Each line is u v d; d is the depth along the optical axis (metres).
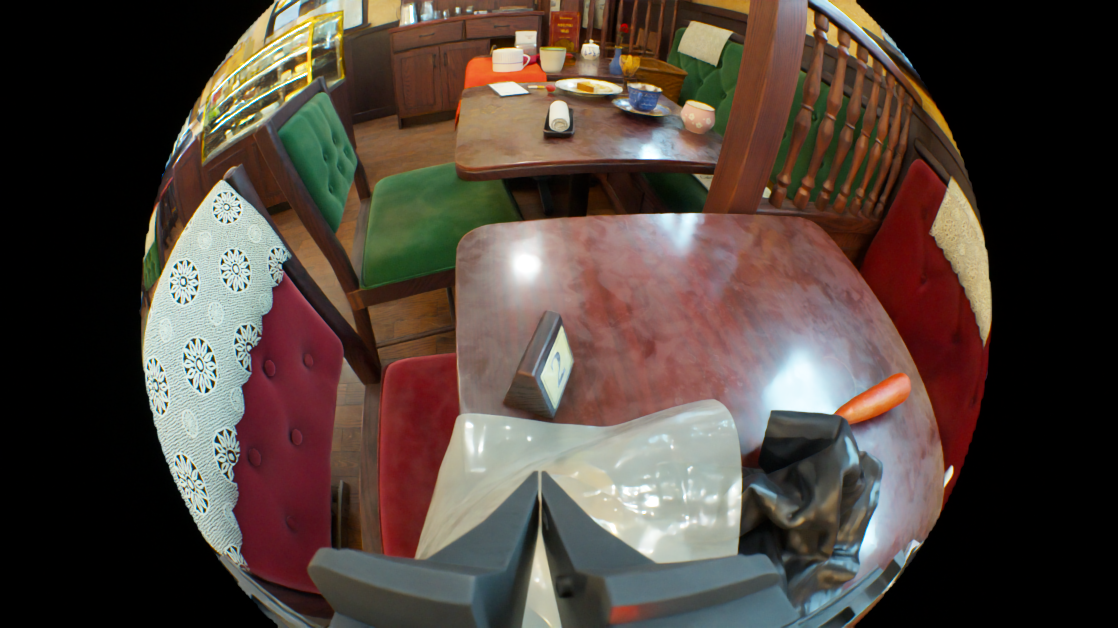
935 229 0.445
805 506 0.163
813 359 0.334
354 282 0.747
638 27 1.958
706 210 0.629
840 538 0.191
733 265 0.425
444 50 1.929
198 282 0.204
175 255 0.163
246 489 0.195
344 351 0.530
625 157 0.601
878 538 0.182
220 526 0.124
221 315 0.232
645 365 0.323
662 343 0.340
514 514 0.081
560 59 1.034
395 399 0.532
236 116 1.274
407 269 0.785
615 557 0.062
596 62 1.286
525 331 0.341
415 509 0.418
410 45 1.819
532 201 1.639
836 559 0.170
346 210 1.582
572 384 0.307
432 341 1.103
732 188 0.537
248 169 1.273
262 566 0.156
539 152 0.594
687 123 0.726
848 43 0.308
